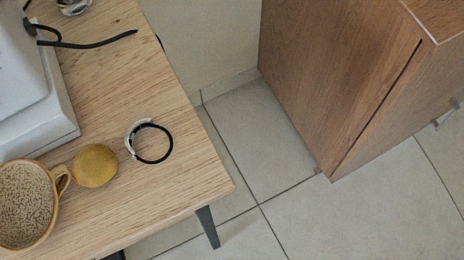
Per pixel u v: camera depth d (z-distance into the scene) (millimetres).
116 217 438
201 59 1120
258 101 1341
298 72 1006
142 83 511
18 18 386
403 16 511
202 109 1335
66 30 556
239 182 1226
